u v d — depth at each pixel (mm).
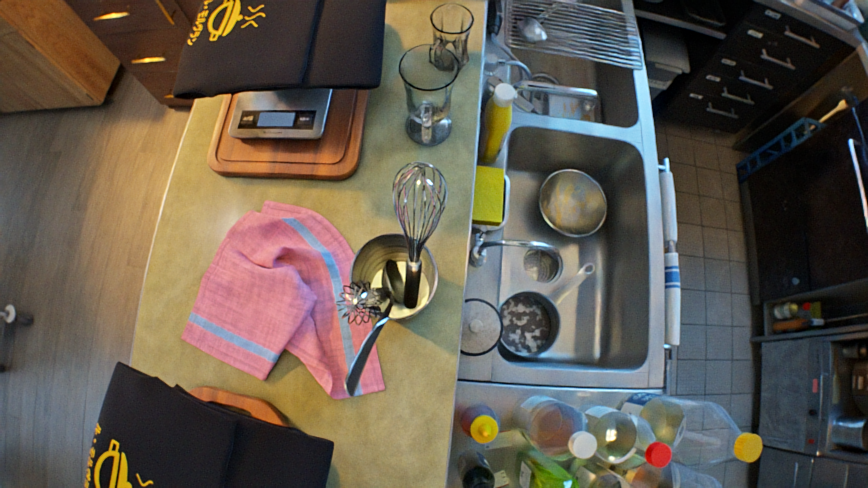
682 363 1509
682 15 1152
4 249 1551
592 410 649
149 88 1548
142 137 1720
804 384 1172
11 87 1437
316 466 388
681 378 1493
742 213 1688
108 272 1547
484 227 705
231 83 476
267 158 589
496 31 896
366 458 505
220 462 366
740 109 1510
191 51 491
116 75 1821
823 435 1018
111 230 1596
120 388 388
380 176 606
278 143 596
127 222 1608
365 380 531
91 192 1642
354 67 497
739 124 1614
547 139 898
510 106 676
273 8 523
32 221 1597
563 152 944
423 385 532
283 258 567
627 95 938
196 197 592
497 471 683
